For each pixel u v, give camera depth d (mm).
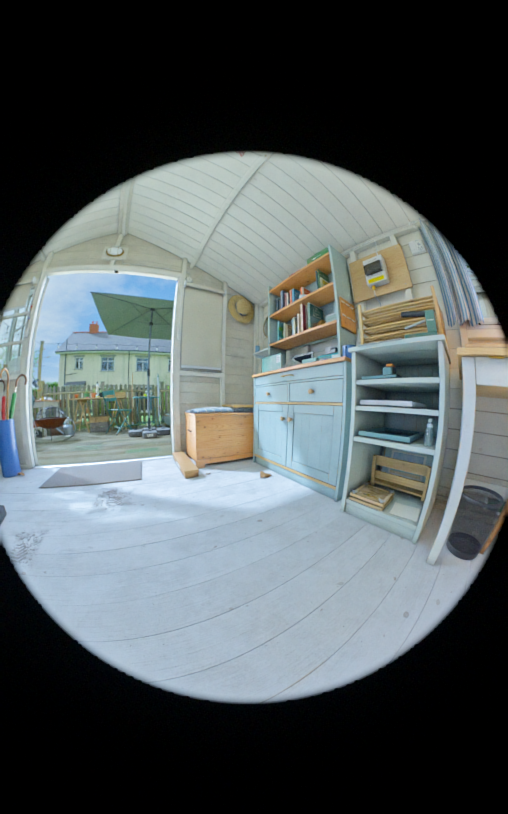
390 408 675
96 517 737
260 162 520
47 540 478
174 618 349
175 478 1328
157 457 1821
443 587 302
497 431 484
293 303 1390
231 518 863
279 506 977
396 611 304
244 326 2167
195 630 323
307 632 316
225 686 180
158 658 224
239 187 750
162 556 581
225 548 656
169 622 333
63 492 894
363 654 215
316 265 1173
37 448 1780
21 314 882
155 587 441
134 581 445
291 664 233
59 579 338
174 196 874
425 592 321
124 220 1049
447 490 734
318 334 1335
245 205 938
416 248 652
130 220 1102
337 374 956
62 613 231
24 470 1051
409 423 912
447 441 751
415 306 631
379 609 332
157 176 640
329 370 998
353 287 1102
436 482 594
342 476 988
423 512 540
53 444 2089
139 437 2925
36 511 624
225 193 844
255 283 1830
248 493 1133
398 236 720
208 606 403
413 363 824
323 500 1023
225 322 1991
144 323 3201
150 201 902
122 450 2052
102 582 402
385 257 831
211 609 394
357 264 1024
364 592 406
